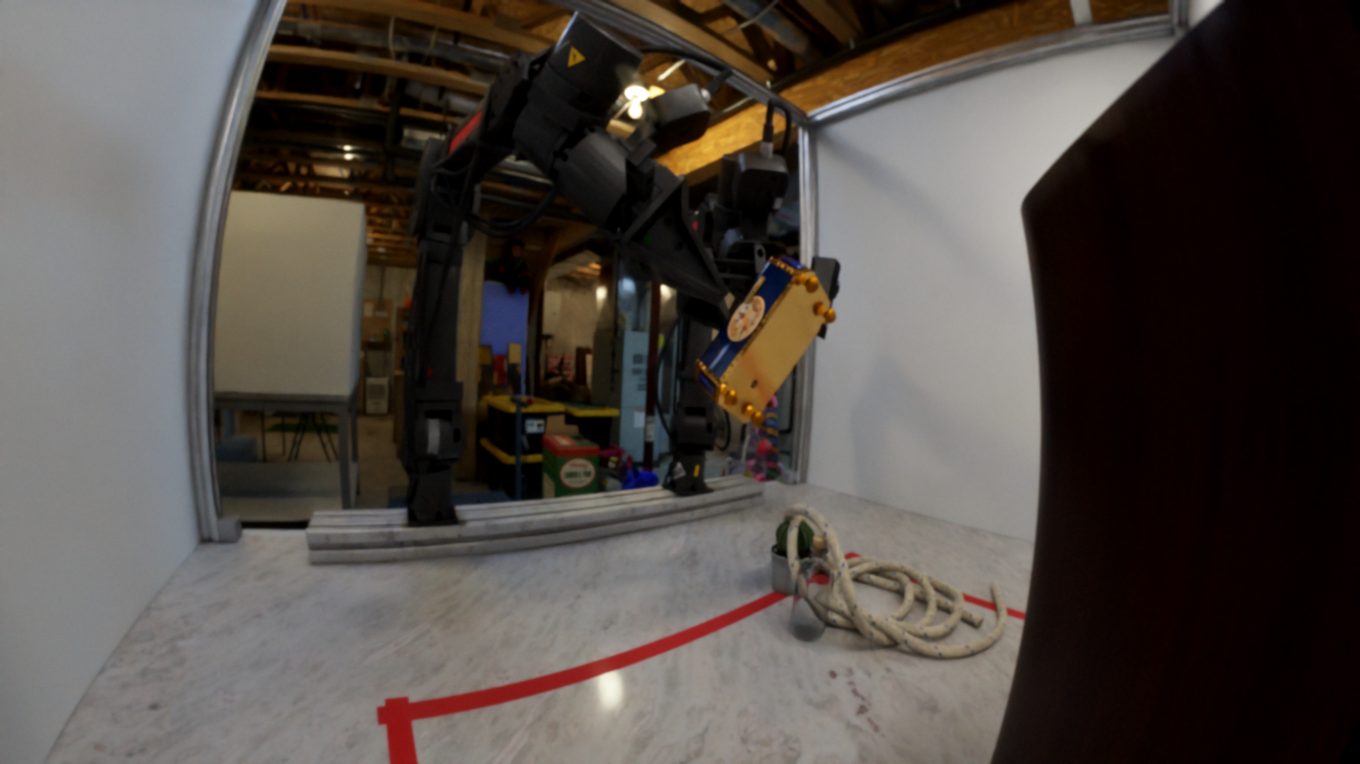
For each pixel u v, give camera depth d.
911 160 0.785
